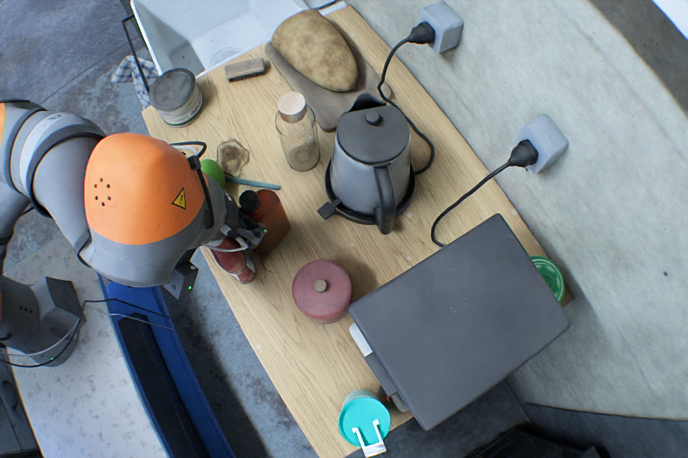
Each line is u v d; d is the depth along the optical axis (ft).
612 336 2.581
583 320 2.870
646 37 1.299
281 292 2.852
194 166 1.469
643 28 1.286
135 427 3.110
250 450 5.120
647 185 1.724
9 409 3.869
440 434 5.185
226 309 5.649
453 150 3.143
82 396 3.162
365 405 1.927
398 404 2.536
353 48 3.335
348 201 2.813
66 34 7.187
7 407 3.850
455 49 2.624
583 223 2.367
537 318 1.829
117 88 6.689
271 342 2.759
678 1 0.585
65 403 3.132
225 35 4.751
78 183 1.567
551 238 2.789
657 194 1.684
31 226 5.969
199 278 5.763
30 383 3.161
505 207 3.021
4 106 1.622
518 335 1.809
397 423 2.614
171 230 1.393
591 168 2.064
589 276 2.558
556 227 2.667
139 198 1.269
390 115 2.395
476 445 5.132
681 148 1.420
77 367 3.235
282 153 3.132
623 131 1.710
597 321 2.692
